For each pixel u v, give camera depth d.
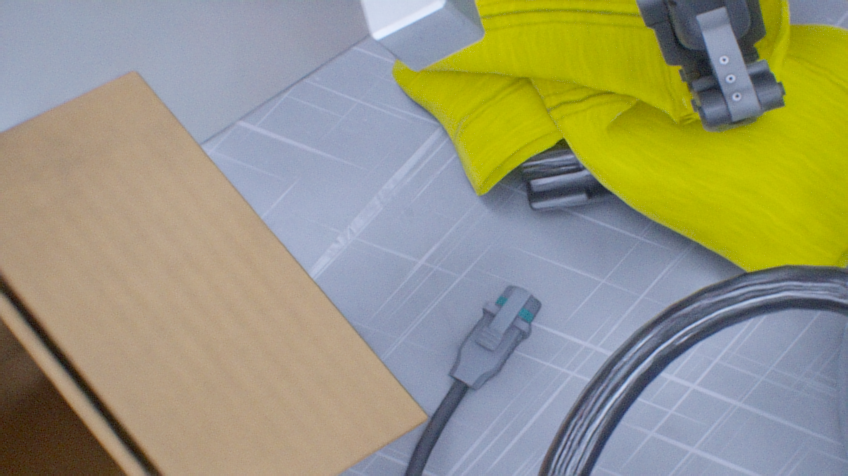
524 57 0.752
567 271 0.782
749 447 0.765
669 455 0.764
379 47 0.806
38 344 0.558
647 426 0.767
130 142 0.591
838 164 0.748
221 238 0.584
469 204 0.789
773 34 0.767
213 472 0.552
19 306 0.586
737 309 0.493
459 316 0.778
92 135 0.588
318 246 0.786
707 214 0.750
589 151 0.747
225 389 0.563
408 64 0.615
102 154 0.587
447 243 0.786
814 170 0.747
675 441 0.766
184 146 0.594
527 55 0.752
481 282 0.782
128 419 0.552
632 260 0.783
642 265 0.783
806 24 0.778
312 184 0.792
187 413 0.557
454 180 0.792
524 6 0.759
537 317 0.778
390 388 0.576
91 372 0.556
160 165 0.590
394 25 0.599
